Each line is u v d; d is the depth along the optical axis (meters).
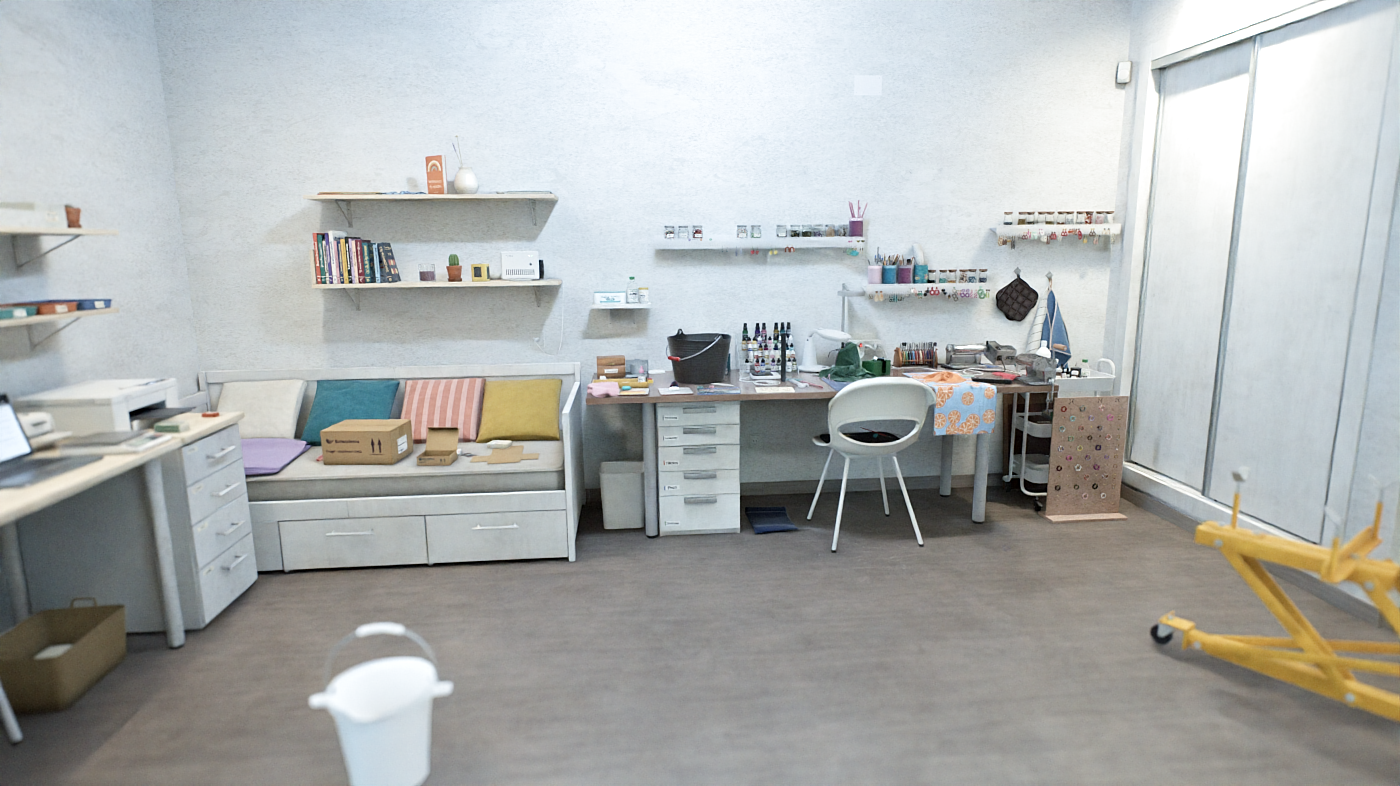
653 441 3.747
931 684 2.538
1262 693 2.471
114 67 3.476
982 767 2.134
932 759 2.169
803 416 4.442
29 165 2.969
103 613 2.737
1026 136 4.266
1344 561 2.291
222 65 3.838
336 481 3.433
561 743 2.255
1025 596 3.165
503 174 4.052
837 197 4.233
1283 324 3.298
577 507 3.855
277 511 3.401
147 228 3.679
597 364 4.085
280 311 4.075
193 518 2.877
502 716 2.388
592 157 4.077
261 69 3.857
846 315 4.357
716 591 3.239
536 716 2.386
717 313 4.288
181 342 3.929
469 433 3.945
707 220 4.191
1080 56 4.214
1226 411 3.629
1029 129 4.261
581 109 4.029
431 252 4.090
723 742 2.252
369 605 3.145
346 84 3.905
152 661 2.733
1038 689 2.504
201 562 2.921
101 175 3.370
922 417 3.643
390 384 4.102
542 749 2.229
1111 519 4.009
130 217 3.557
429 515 3.470
